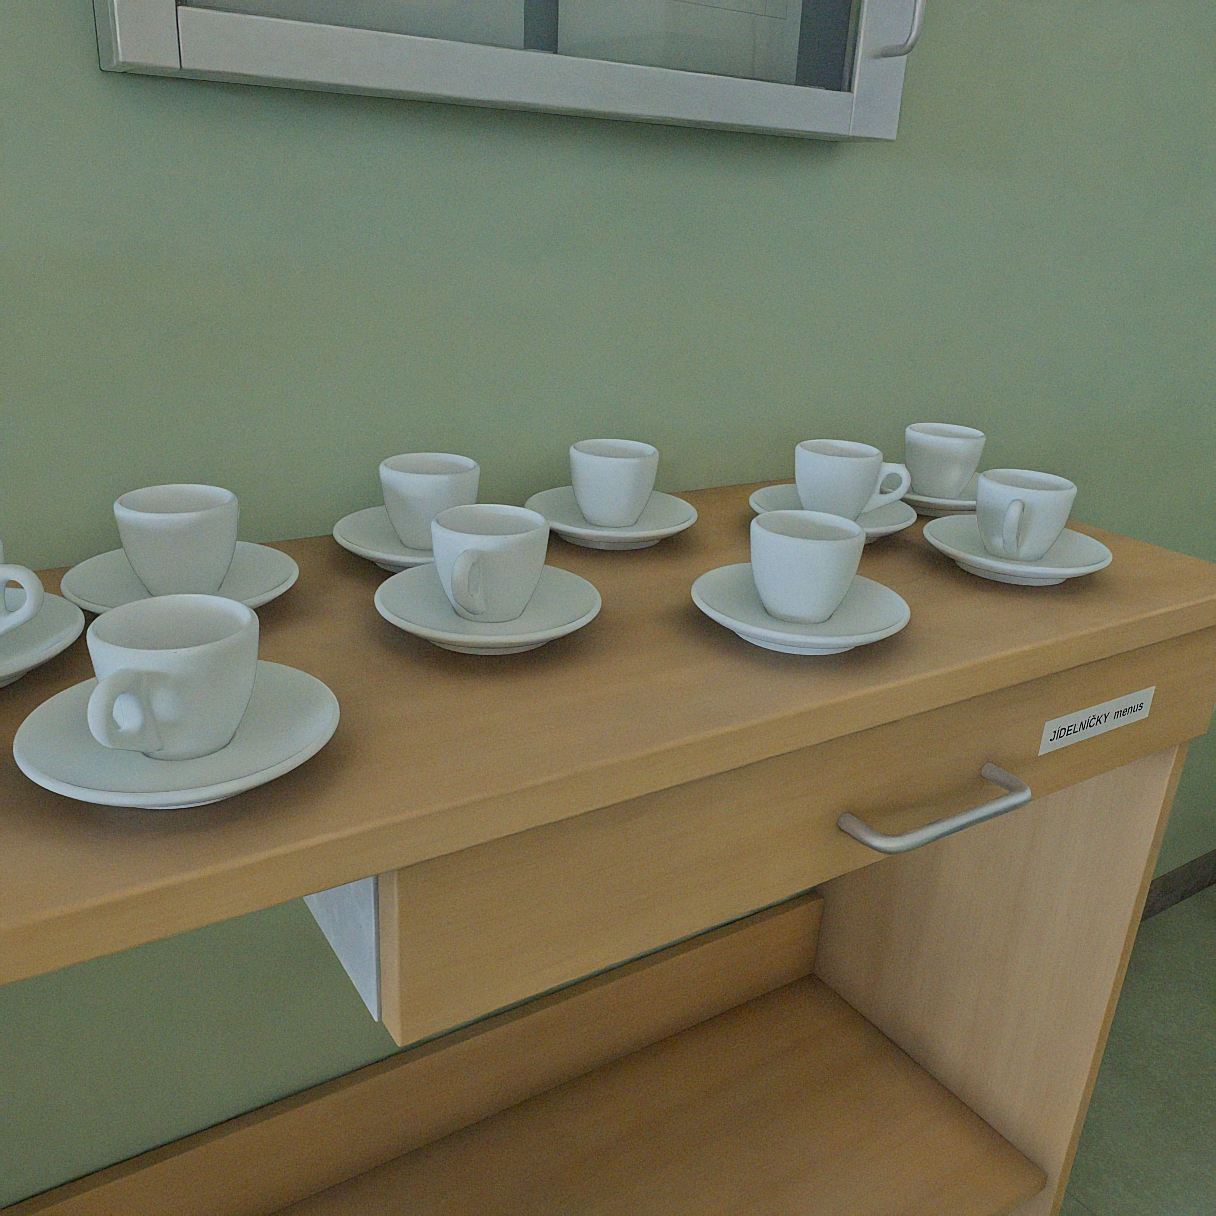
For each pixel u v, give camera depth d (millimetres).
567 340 804
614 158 776
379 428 747
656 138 789
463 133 711
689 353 869
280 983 855
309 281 688
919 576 728
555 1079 1039
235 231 655
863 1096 1053
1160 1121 1322
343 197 683
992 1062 1014
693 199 823
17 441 629
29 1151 785
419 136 696
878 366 989
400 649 570
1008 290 1050
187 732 418
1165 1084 1379
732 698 535
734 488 924
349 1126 916
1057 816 911
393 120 684
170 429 672
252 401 694
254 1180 879
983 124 960
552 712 511
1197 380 1284
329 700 465
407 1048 952
